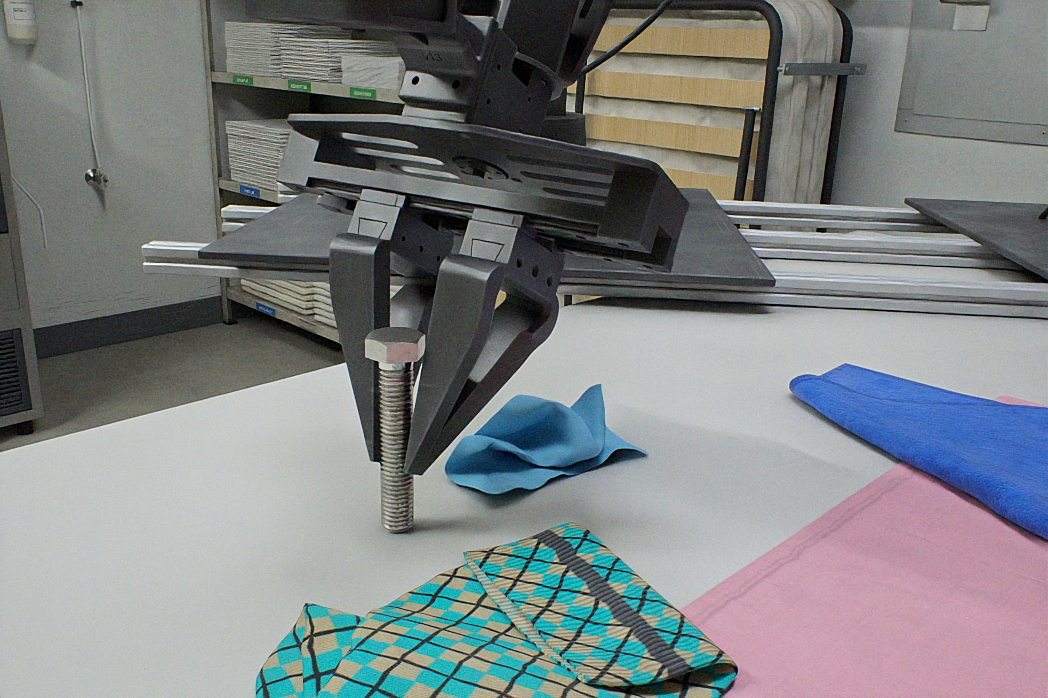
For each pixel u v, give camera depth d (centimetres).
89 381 297.2
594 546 31.7
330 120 33.5
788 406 46.8
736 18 195.5
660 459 40.3
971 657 27.8
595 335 56.8
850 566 32.4
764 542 33.9
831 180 216.4
